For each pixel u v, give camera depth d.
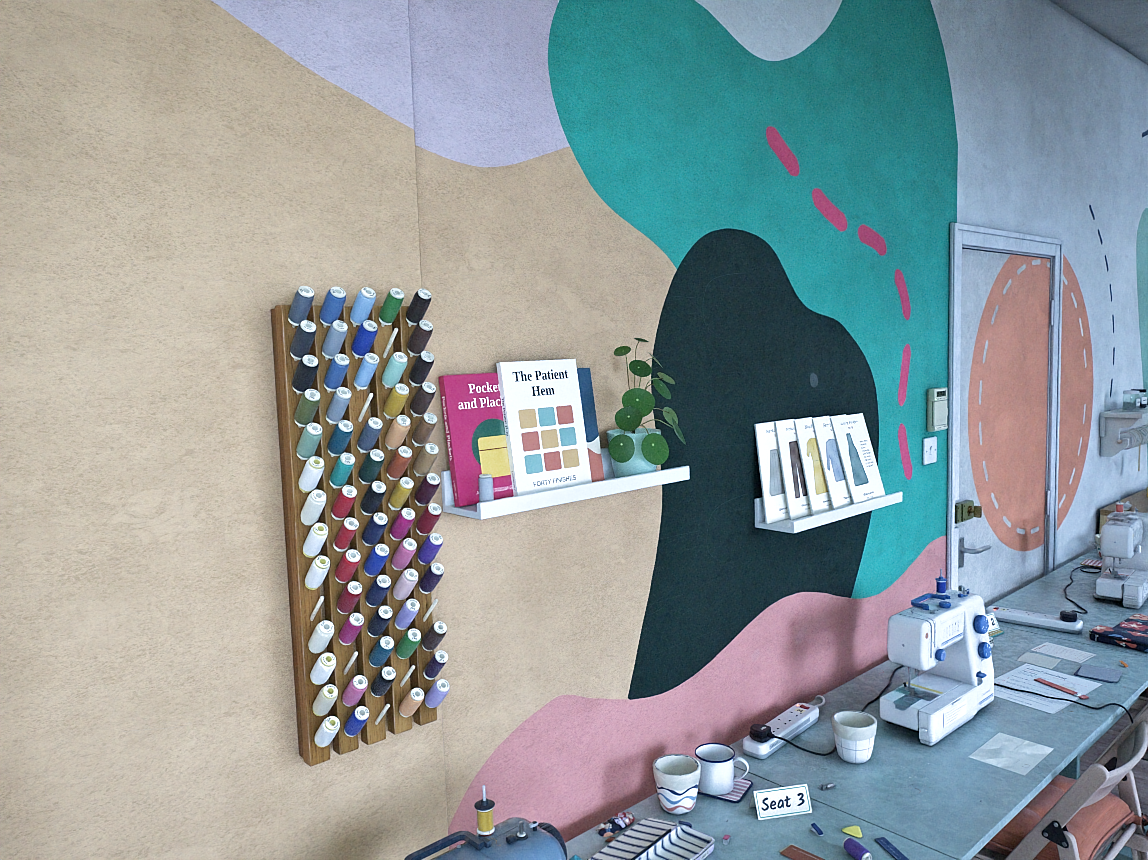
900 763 2.004
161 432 1.190
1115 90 3.908
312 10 1.306
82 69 1.104
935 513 2.903
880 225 2.566
